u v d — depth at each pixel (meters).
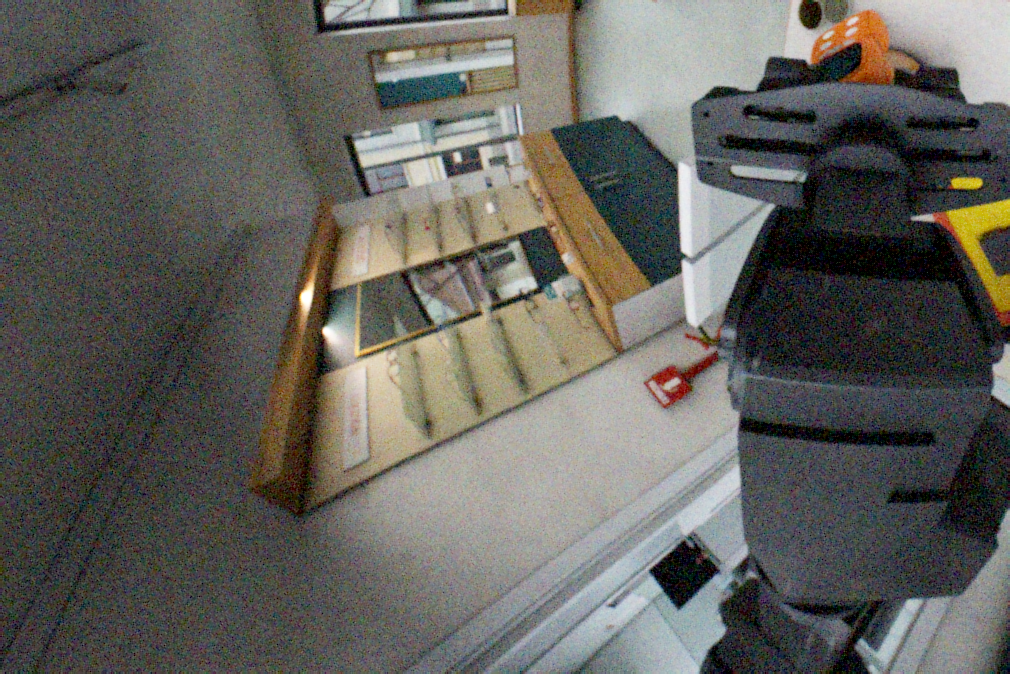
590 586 0.525
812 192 0.135
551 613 0.413
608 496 0.741
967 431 0.054
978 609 0.583
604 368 1.200
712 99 0.164
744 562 1.746
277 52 1.224
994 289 0.344
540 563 0.483
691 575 1.119
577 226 1.517
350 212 1.187
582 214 1.598
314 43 1.432
